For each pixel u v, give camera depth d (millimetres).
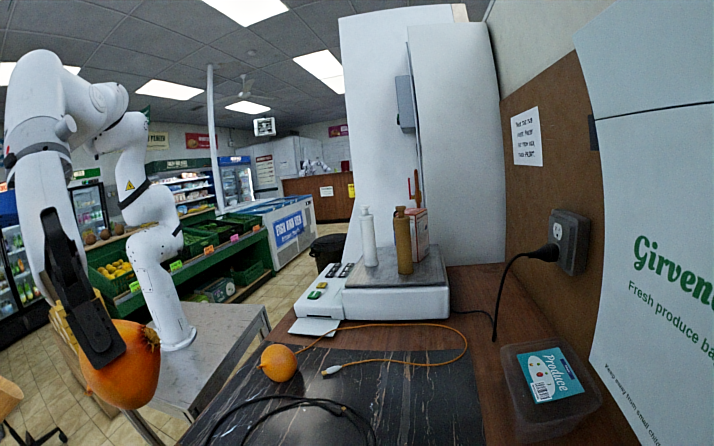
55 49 802
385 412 348
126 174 424
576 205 390
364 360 479
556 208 472
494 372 397
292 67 3747
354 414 348
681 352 76
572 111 357
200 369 441
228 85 3831
